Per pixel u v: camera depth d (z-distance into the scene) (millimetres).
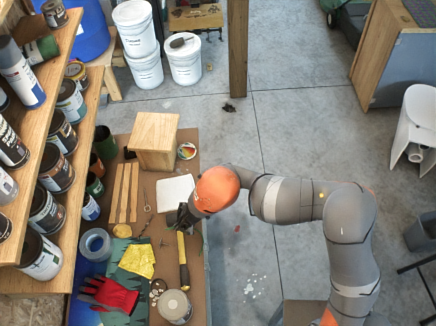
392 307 1991
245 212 2405
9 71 746
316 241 2261
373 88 2599
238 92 2924
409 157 2366
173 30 3069
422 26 2047
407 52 2246
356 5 3177
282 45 3333
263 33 3448
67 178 1012
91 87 1274
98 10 2492
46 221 906
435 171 2488
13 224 686
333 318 905
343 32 3415
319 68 3136
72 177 1037
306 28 3468
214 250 2269
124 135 1711
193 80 3061
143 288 1301
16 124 838
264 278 2151
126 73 3232
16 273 898
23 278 890
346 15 3149
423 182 2445
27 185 737
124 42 2684
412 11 2138
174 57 2814
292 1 3749
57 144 1049
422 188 2419
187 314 1169
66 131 1049
